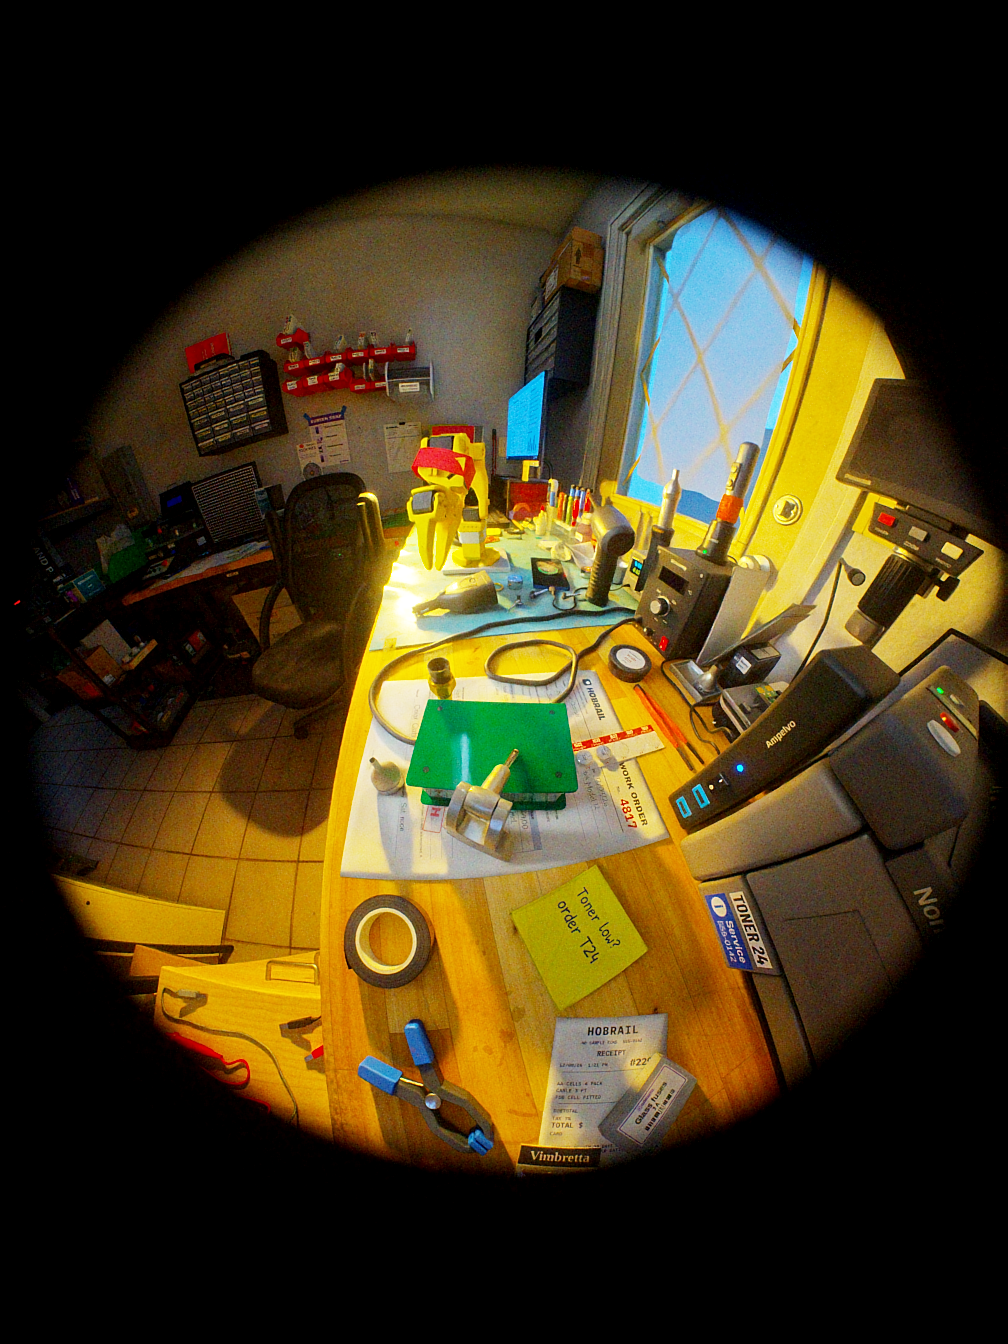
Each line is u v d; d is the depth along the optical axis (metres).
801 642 0.357
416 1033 0.076
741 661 0.286
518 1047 0.079
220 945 0.364
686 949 0.118
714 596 0.289
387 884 0.152
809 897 0.066
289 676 0.710
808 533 0.297
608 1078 0.061
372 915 0.125
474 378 0.996
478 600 0.404
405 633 0.376
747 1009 0.075
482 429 1.096
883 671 0.074
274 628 1.296
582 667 0.341
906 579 0.089
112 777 0.615
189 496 0.803
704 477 0.508
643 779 0.226
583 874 0.161
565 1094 0.055
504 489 0.946
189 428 0.635
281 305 0.449
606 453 0.872
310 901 0.591
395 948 0.120
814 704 0.088
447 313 0.721
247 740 1.001
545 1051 0.077
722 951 0.104
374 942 0.120
